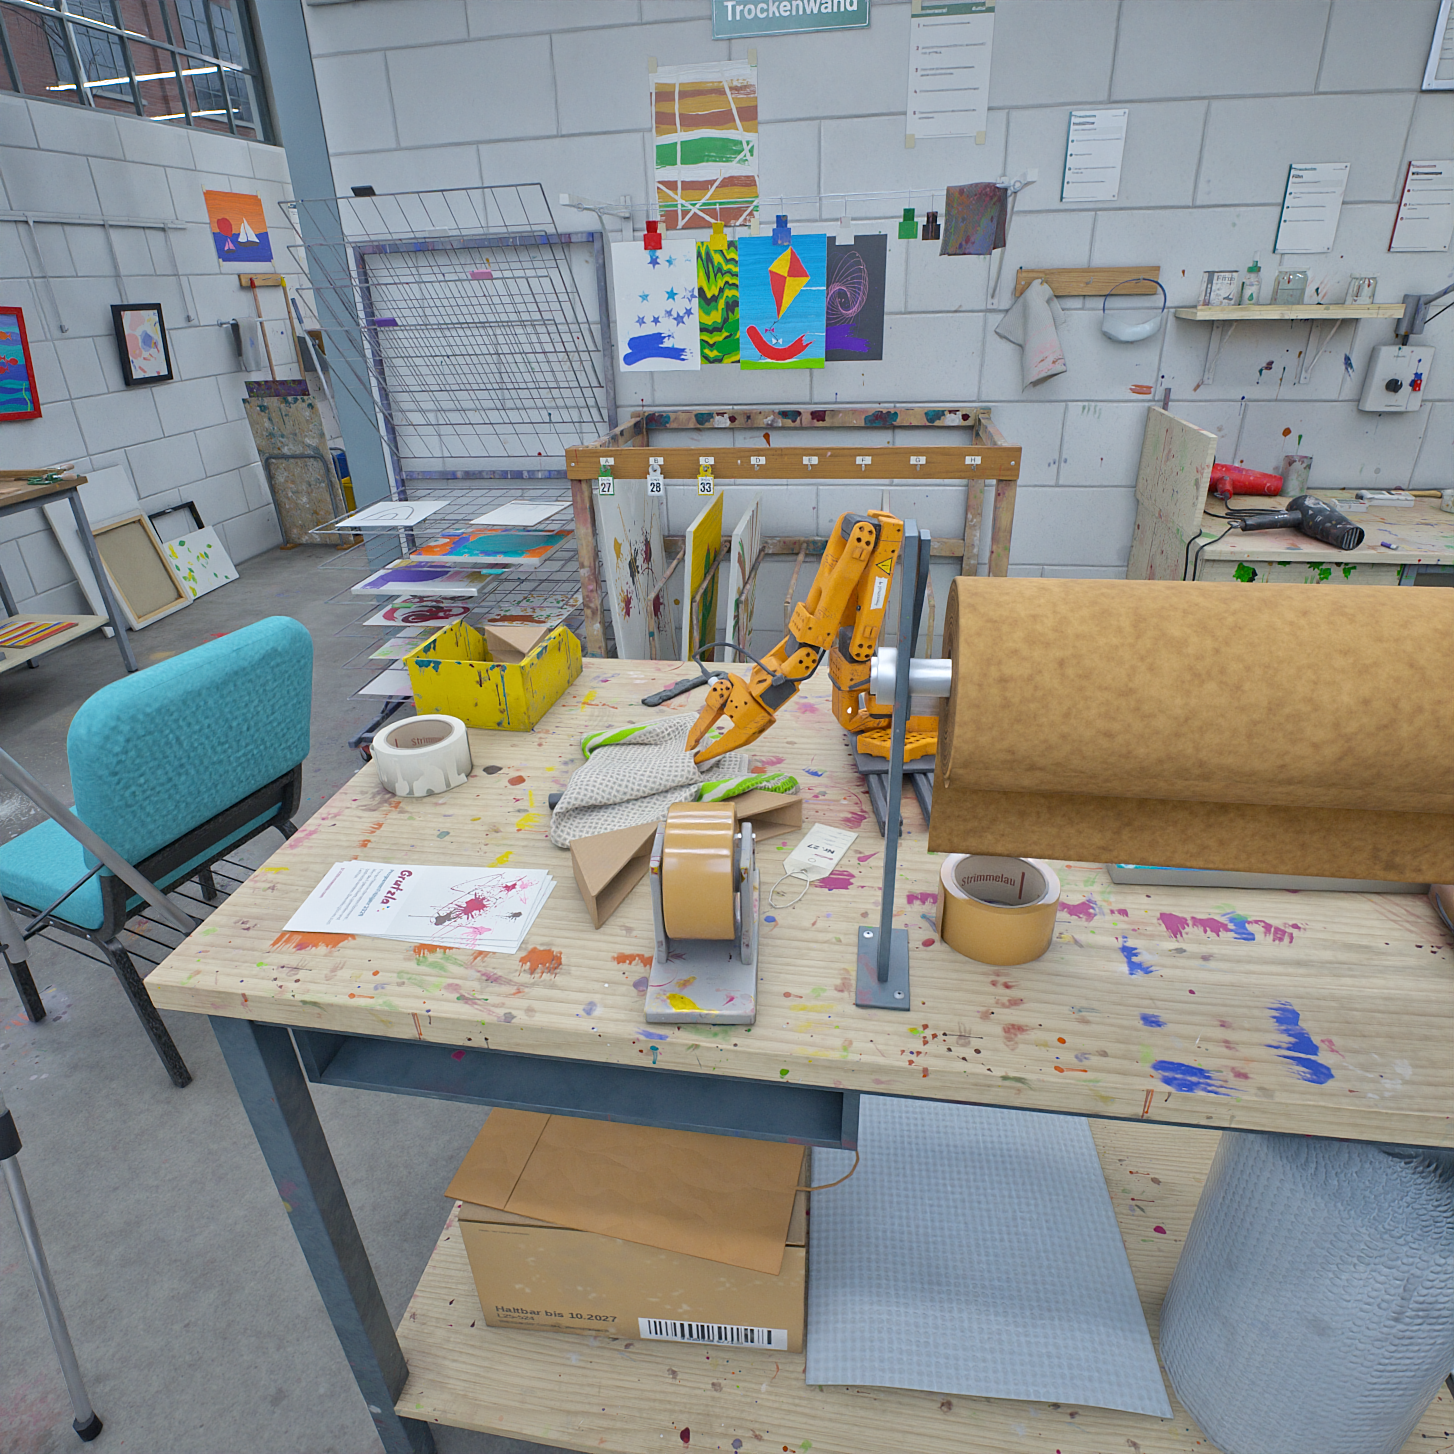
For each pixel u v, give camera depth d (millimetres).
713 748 931
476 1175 1056
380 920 770
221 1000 706
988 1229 1183
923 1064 612
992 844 703
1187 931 722
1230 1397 924
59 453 3887
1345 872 662
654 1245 972
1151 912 745
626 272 2159
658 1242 975
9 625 3507
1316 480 2589
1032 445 2683
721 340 2359
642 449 2187
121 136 4102
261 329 5090
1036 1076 599
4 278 3586
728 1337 1067
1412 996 647
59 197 3806
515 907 780
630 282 2168
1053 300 2463
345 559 5097
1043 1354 1040
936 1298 1105
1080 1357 1037
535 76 2468
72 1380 1157
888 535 854
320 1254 902
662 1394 1034
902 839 856
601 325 2695
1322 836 652
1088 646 508
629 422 2703
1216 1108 583
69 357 3909
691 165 2502
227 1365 1255
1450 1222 767
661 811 846
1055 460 2691
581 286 2698
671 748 1004
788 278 2106
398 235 2718
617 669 1254
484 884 812
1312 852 659
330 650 3804
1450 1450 942
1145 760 518
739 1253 961
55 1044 1822
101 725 1332
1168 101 2257
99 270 4034
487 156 2579
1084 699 507
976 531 2775
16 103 3578
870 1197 1232
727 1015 644
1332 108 2200
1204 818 662
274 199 5192
